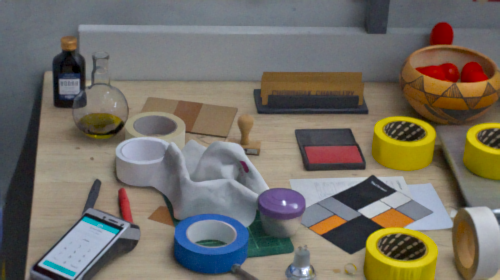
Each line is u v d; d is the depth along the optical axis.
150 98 2.594
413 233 2.131
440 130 2.447
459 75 2.612
